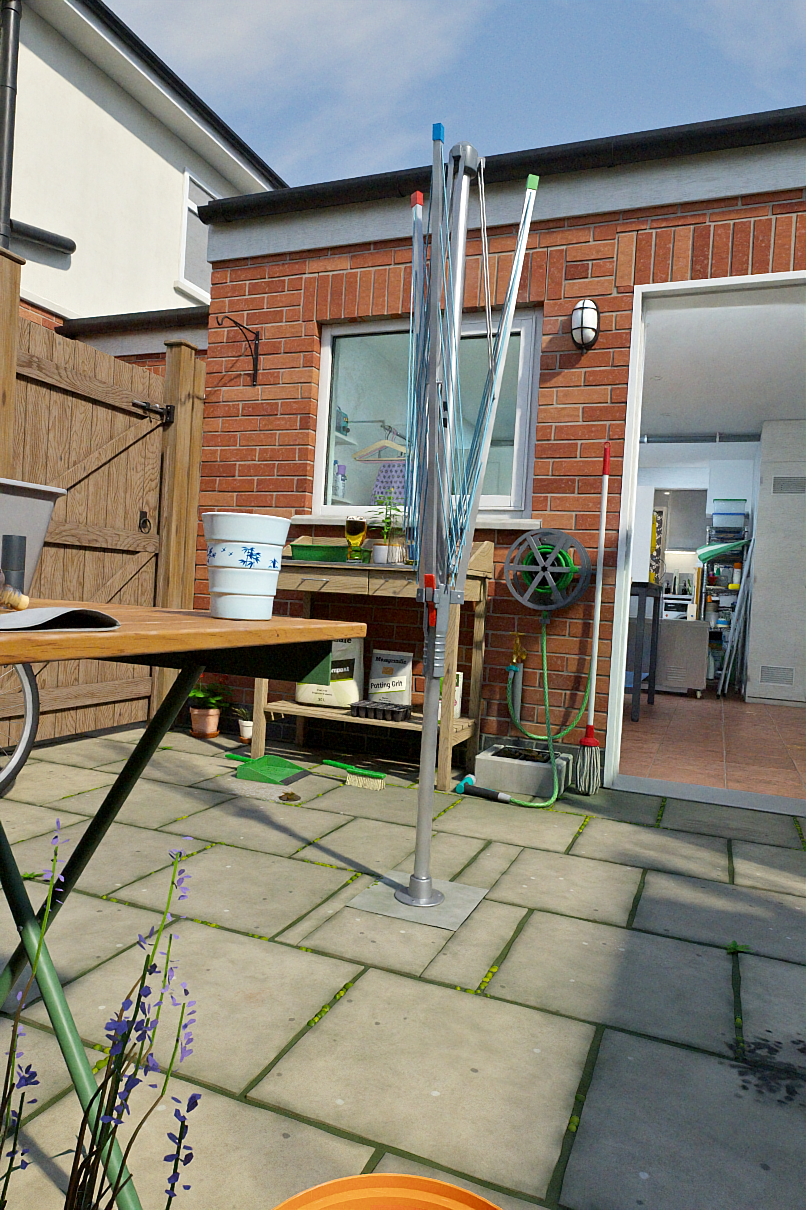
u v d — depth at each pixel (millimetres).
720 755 4080
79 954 1558
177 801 2666
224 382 3946
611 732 3216
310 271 3764
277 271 3833
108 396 3472
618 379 3219
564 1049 1325
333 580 3204
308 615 3664
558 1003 1474
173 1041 1283
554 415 3318
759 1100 1217
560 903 1961
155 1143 1049
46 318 5812
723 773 3636
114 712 3658
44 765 3054
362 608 3645
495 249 3420
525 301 3369
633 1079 1252
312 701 3419
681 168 3117
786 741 4651
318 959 1595
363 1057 1268
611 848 2425
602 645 3235
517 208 3366
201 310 5474
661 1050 1339
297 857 2186
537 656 3335
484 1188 1004
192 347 3881
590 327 3177
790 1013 1485
